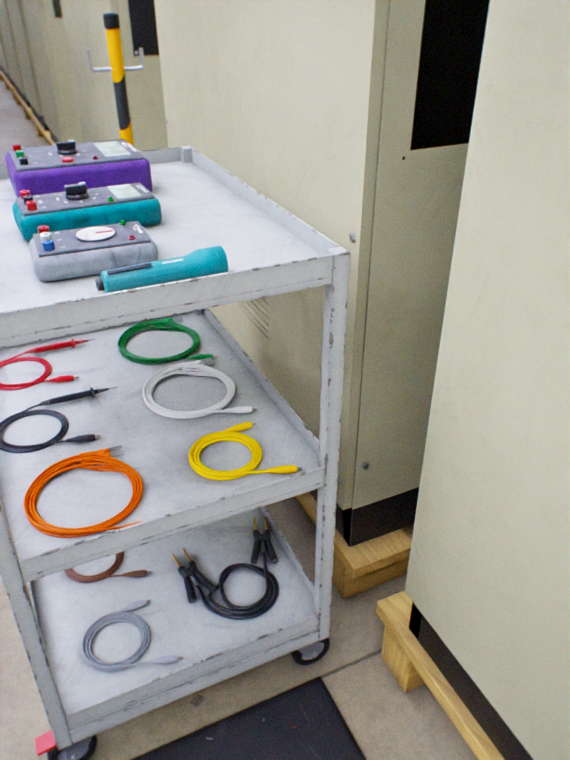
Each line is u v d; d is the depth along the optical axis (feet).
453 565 2.944
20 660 3.923
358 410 3.599
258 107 3.766
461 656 3.062
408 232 3.144
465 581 2.882
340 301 2.548
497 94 2.072
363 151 2.854
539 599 2.444
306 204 3.480
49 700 2.940
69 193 2.820
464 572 2.873
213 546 4.045
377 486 3.980
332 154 3.108
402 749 3.474
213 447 3.231
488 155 2.167
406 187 3.013
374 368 3.487
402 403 3.714
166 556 3.977
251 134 3.948
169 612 3.630
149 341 4.163
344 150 2.999
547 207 1.988
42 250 2.374
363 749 3.473
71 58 9.202
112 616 3.584
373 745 3.491
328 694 3.720
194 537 4.110
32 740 3.518
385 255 3.152
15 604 2.590
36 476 3.047
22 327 2.064
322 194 3.289
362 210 2.979
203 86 4.530
